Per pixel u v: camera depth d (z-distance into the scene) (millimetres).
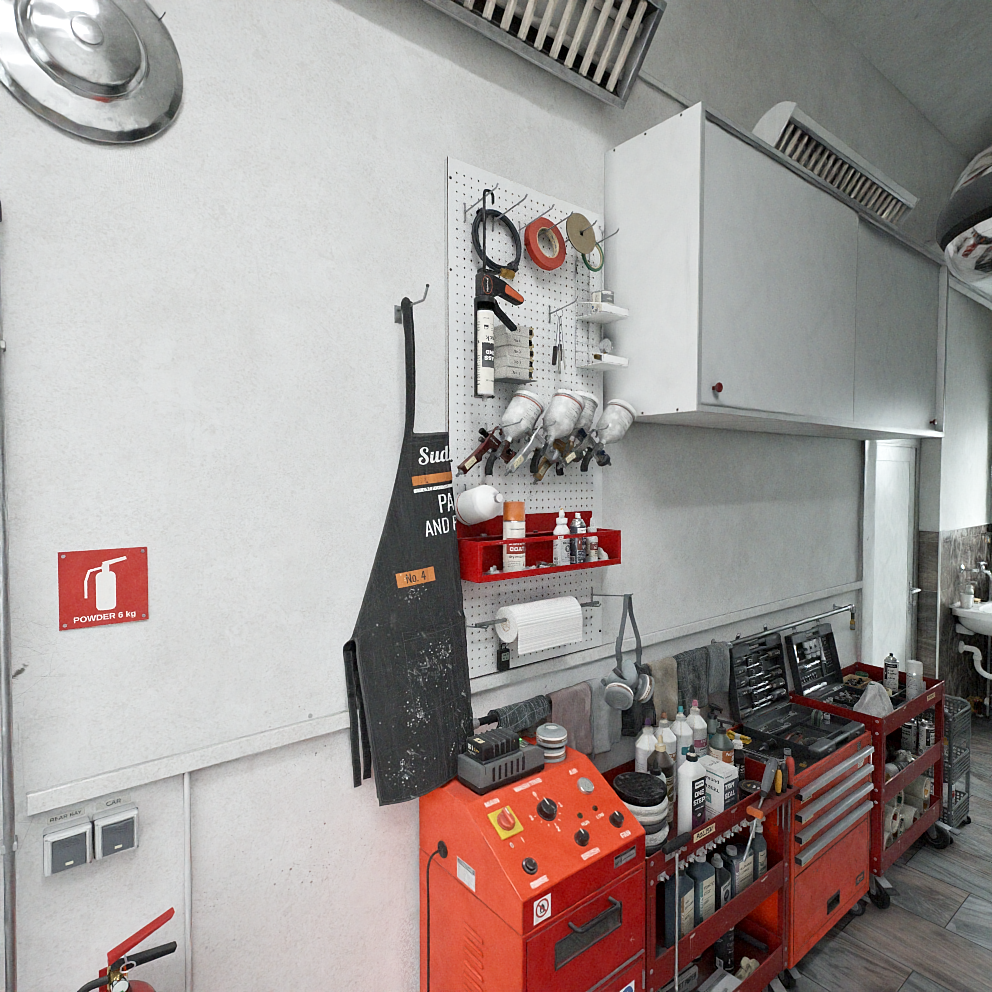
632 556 2255
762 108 2720
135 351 1258
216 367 1354
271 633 1444
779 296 2141
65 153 1180
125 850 1225
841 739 2466
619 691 1899
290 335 1453
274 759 1457
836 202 2387
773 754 2409
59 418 1184
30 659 1166
